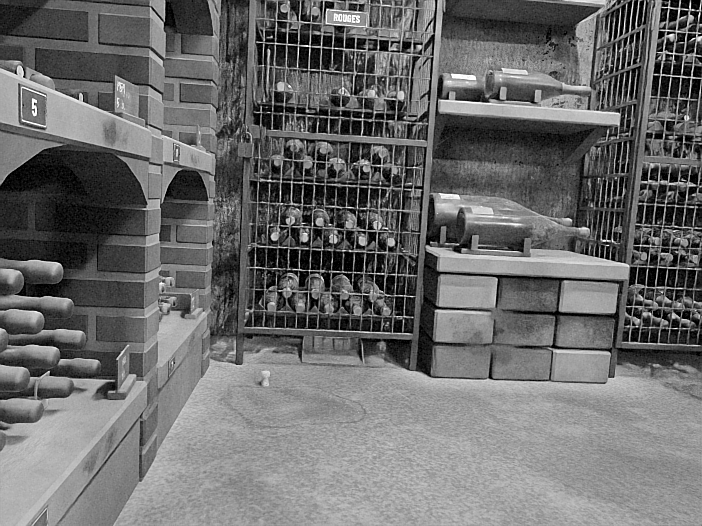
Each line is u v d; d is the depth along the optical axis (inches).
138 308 43.95
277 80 88.69
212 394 66.07
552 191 94.12
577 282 76.84
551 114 79.63
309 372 76.50
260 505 43.28
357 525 41.41
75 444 32.97
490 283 75.88
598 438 59.99
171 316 66.98
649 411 69.23
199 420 58.47
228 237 91.19
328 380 73.65
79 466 31.37
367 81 89.91
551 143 93.19
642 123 77.24
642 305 84.65
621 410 69.01
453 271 74.58
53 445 32.68
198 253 69.58
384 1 88.56
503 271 74.94
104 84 41.79
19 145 23.65
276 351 85.69
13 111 22.60
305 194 91.34
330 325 94.23
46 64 41.23
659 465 54.37
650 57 76.24
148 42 41.55
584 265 75.68
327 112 85.65
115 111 37.81
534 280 76.45
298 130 90.00
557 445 57.57
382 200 92.40
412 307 83.90
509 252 77.26
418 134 85.62
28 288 43.15
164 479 46.29
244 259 75.38
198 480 46.44
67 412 37.45
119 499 40.62
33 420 32.67
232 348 85.86
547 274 75.44
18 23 40.77
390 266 93.85
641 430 62.98
